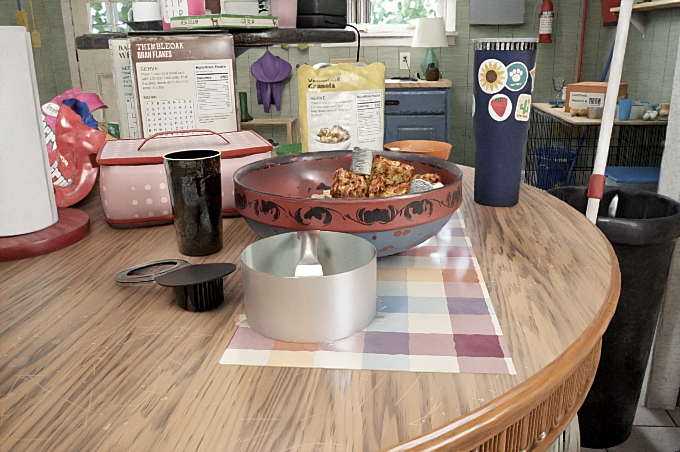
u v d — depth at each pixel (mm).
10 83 743
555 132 4176
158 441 402
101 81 4443
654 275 1325
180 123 1114
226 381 474
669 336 1574
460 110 4244
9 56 736
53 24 4338
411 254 750
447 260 727
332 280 516
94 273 709
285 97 4340
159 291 653
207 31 1118
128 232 866
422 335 542
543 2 3912
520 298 617
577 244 777
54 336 553
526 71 886
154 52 1060
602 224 1282
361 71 998
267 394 456
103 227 893
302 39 1354
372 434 406
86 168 1043
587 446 1489
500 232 832
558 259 725
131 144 992
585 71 4074
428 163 849
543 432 525
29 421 424
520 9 3895
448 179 800
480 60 901
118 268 723
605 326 565
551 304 601
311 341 530
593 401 1440
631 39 3536
